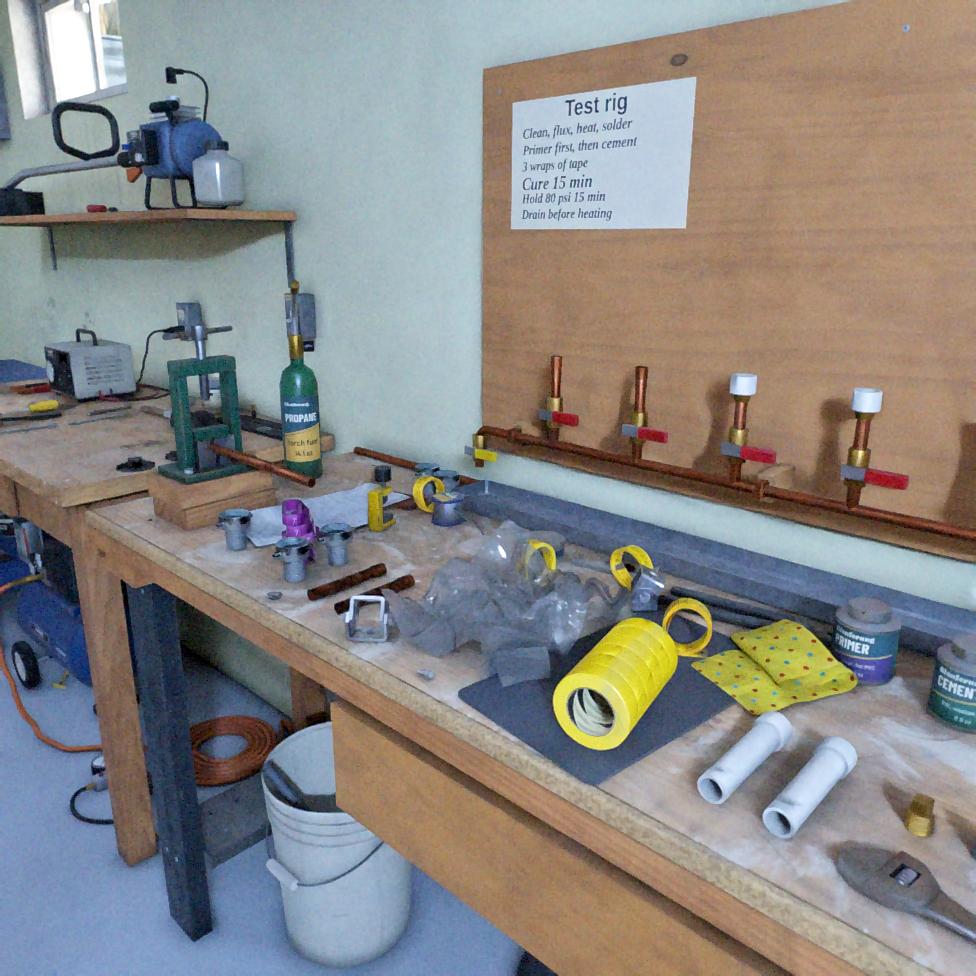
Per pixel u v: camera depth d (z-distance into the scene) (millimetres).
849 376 1076
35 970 1569
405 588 1126
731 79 1102
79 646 2243
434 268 1597
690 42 1130
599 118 1252
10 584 2352
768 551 1231
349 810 1046
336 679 975
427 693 876
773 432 1165
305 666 1020
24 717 2306
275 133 1860
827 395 1101
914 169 974
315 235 1836
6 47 2810
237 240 2061
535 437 1368
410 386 1719
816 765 711
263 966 1579
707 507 1288
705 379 1221
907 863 620
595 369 1356
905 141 975
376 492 1335
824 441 1117
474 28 1409
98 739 2289
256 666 2477
